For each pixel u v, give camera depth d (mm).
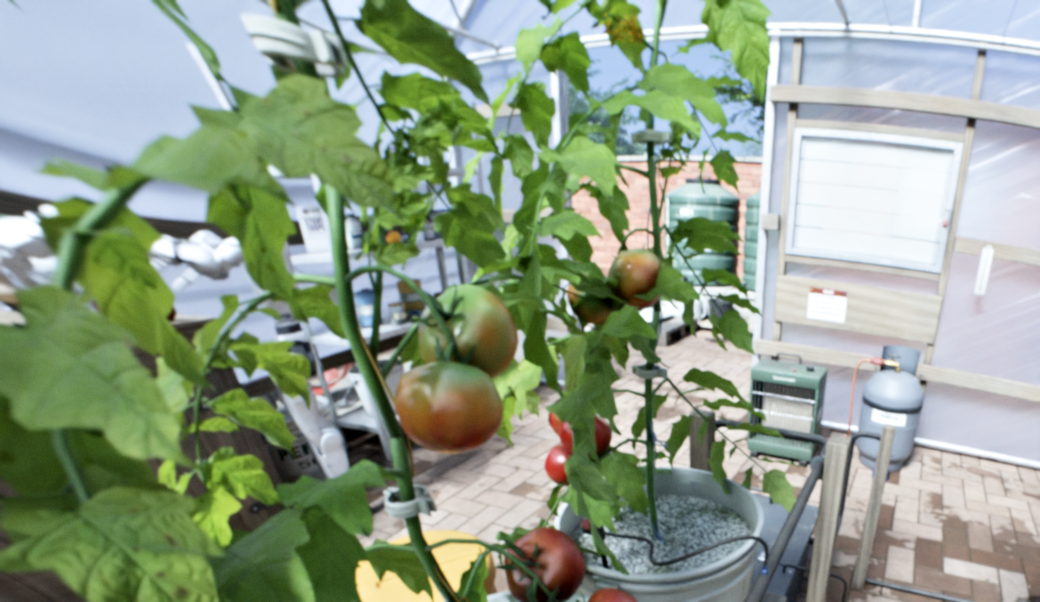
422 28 222
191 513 292
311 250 1850
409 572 388
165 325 158
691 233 567
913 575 1846
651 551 560
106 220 127
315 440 1588
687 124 329
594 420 512
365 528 187
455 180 2623
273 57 176
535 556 358
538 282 319
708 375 620
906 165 2122
